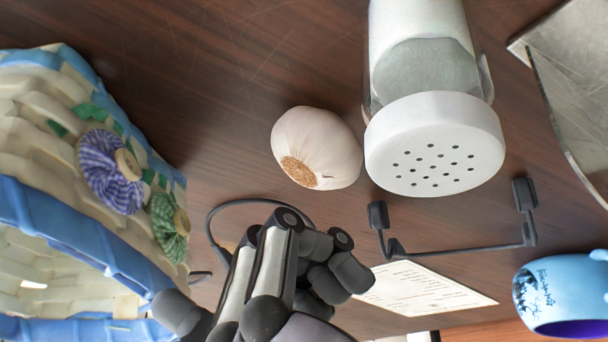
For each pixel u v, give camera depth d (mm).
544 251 391
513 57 197
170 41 204
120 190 188
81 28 201
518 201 271
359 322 703
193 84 229
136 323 270
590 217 327
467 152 120
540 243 376
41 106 172
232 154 287
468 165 126
